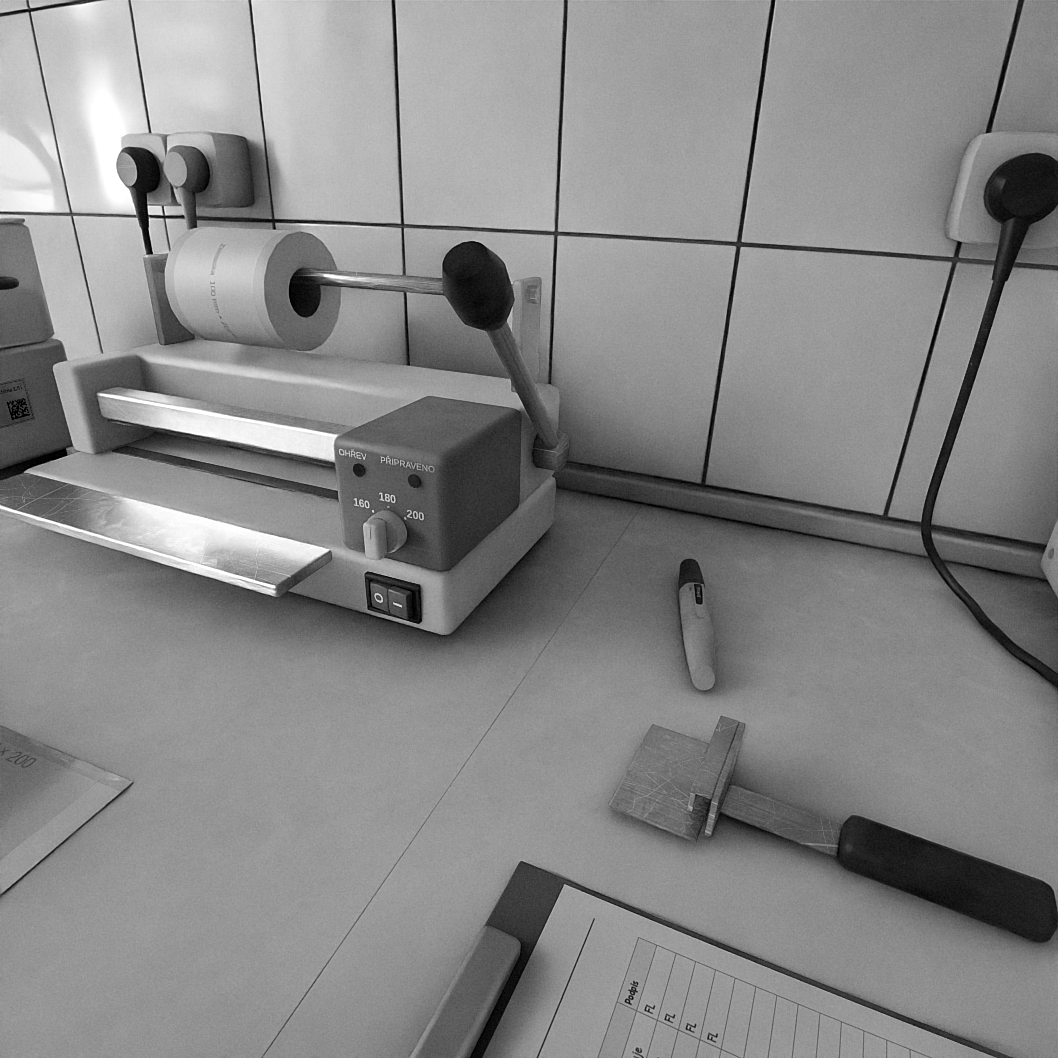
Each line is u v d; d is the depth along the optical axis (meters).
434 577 0.389
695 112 0.486
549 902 0.259
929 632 0.442
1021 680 0.398
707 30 0.462
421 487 0.365
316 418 0.509
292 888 0.263
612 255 0.549
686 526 0.577
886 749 0.343
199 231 0.523
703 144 0.492
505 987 0.229
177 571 0.480
